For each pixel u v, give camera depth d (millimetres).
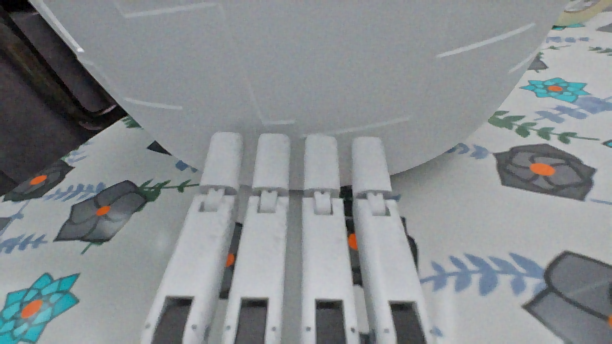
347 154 140
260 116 120
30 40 900
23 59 804
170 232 204
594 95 257
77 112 946
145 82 122
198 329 69
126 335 151
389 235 89
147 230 209
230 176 104
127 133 340
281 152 110
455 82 118
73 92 1035
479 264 152
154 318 69
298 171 151
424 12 90
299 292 155
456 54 106
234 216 101
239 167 110
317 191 104
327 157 109
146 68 114
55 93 885
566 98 260
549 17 122
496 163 209
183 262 80
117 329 154
